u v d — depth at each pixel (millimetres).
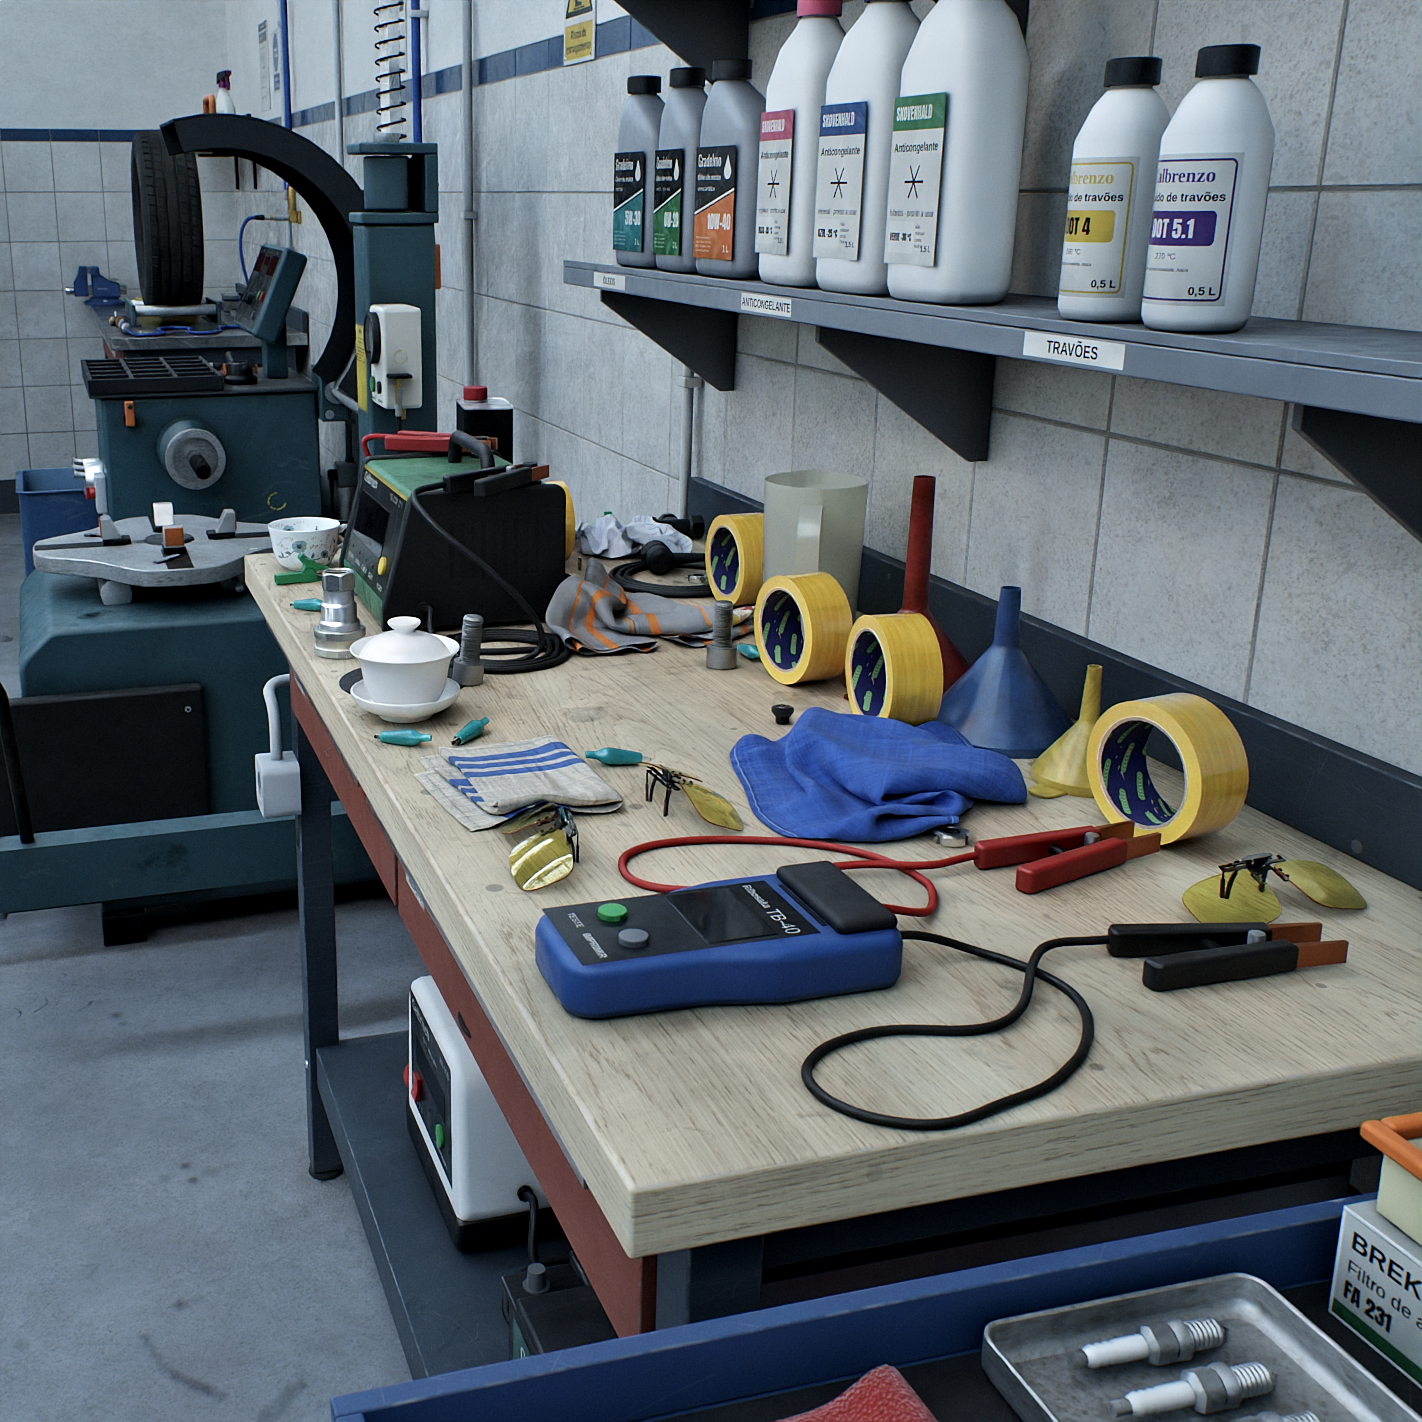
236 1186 2287
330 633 1626
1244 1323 760
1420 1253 725
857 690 1425
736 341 2103
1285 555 1202
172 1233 2186
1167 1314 759
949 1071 867
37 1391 1905
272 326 4288
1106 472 1394
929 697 1347
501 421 2036
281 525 2047
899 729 1319
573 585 1724
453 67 3345
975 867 1125
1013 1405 706
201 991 2842
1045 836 1130
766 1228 794
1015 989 954
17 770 2489
